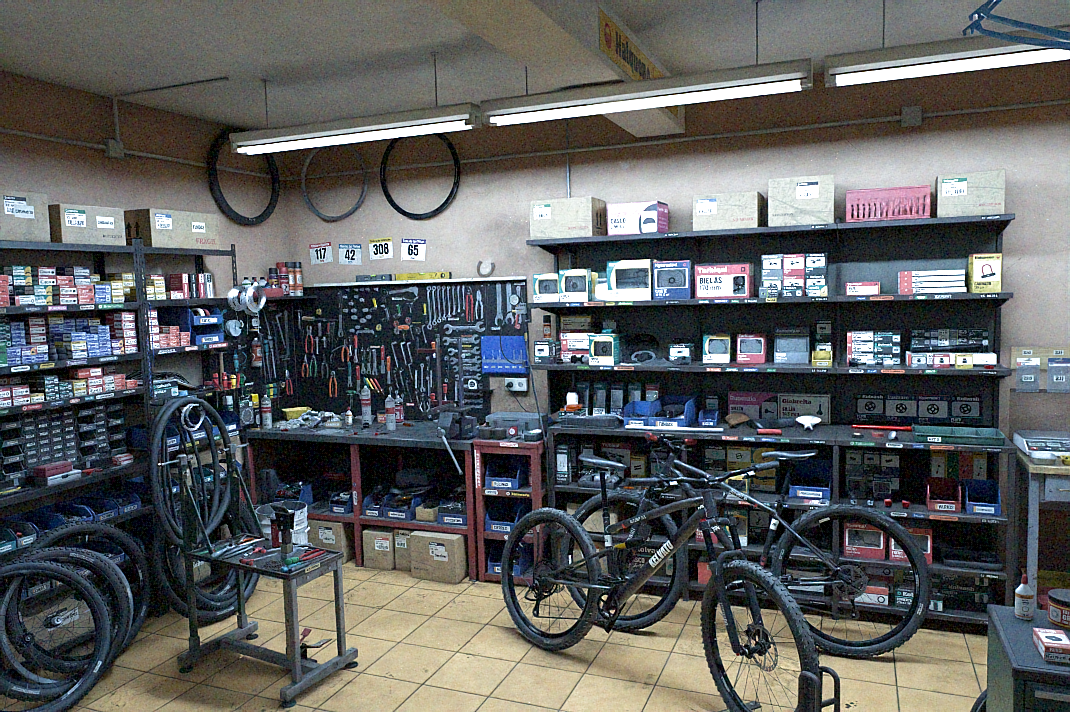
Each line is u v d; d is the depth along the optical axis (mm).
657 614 4031
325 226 5829
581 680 3629
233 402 5427
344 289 5795
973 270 4032
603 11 3213
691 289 4592
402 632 4196
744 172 4667
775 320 4673
